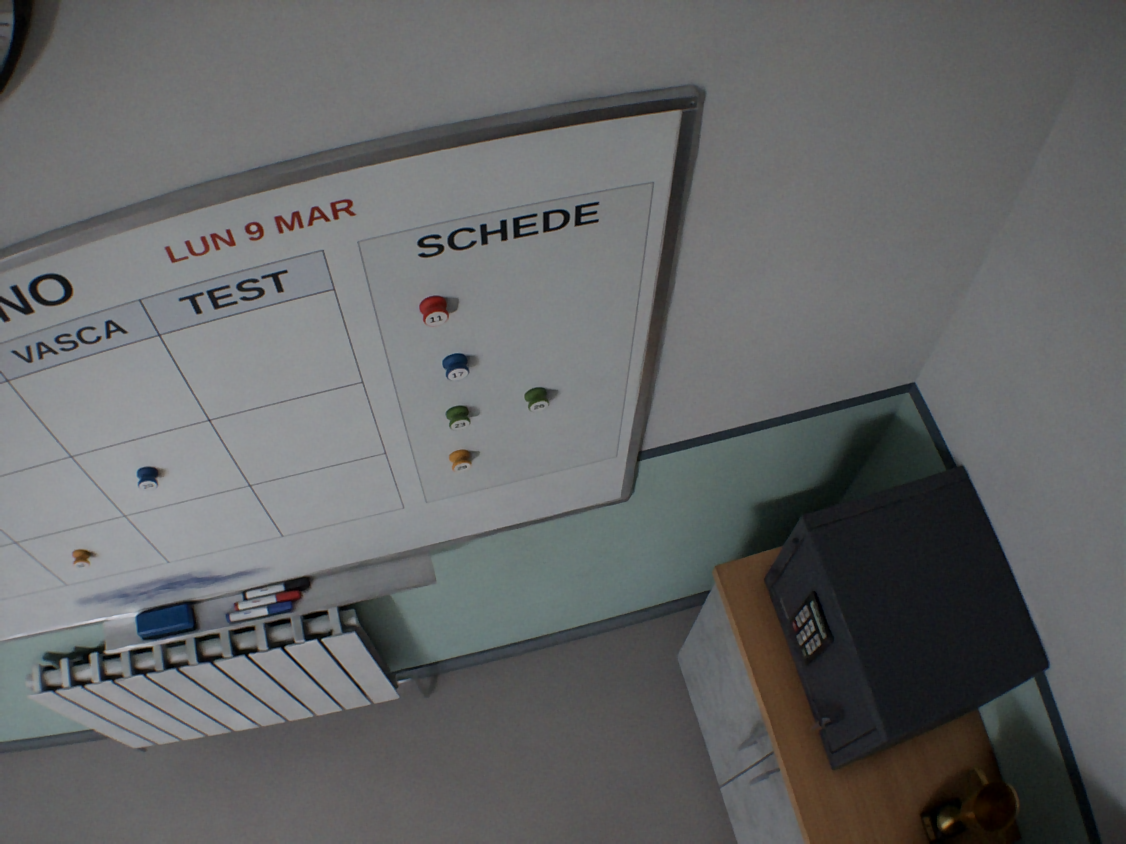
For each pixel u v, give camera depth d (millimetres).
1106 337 1100
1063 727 1348
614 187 991
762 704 1683
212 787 2310
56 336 920
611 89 878
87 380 1004
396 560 1698
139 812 2255
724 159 1014
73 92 677
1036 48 938
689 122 923
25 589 1416
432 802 2318
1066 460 1258
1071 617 1301
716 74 892
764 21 838
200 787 2308
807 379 1562
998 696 1530
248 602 1632
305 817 2282
